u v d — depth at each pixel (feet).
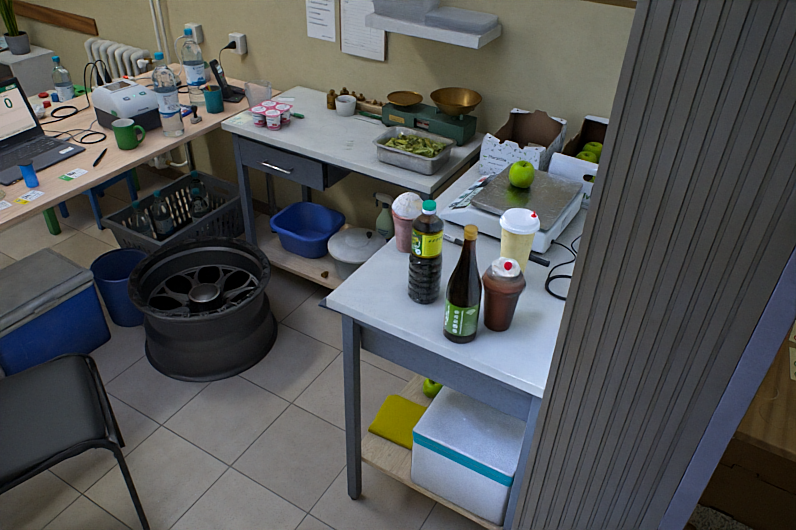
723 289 2.483
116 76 10.878
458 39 7.041
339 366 8.320
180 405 7.711
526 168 5.819
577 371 3.094
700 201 2.349
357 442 6.158
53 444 5.312
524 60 7.453
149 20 10.433
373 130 8.140
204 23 9.824
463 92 7.926
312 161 7.856
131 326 8.819
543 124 7.263
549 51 7.245
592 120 7.046
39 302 7.476
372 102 8.637
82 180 7.137
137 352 8.431
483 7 7.389
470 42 6.985
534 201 5.752
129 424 7.456
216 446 7.234
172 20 10.155
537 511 3.811
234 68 9.974
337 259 8.673
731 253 2.386
